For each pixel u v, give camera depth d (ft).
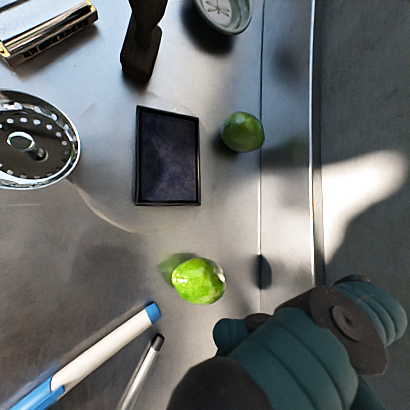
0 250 0.534
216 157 0.832
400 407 0.499
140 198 0.656
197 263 0.633
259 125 0.745
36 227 0.566
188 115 0.746
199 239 0.767
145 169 0.668
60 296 0.574
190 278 0.598
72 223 0.601
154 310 0.626
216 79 0.869
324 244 0.669
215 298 0.618
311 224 0.658
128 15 0.734
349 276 0.206
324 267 0.656
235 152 0.874
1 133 0.526
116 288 0.634
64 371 0.534
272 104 0.884
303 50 0.758
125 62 0.657
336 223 0.639
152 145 0.685
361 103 0.609
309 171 0.681
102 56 0.683
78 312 0.588
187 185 0.725
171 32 0.799
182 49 0.813
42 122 0.563
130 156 0.690
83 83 0.651
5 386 0.521
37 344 0.548
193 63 0.828
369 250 0.555
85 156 0.633
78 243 0.603
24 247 0.552
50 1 0.587
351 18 0.673
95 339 0.599
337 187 0.645
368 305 0.172
